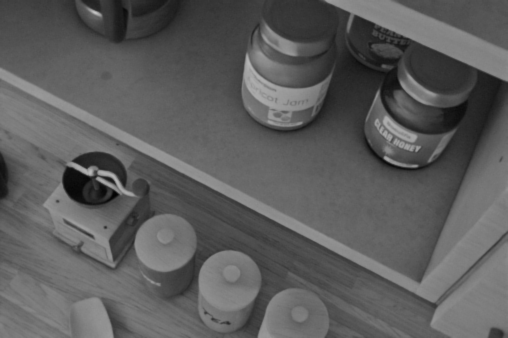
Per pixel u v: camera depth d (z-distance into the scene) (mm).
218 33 594
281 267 1080
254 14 612
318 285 1069
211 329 1012
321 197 511
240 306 911
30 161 1141
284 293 928
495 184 389
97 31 575
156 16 566
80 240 1031
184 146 524
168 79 560
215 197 1139
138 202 1015
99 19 559
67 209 975
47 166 1139
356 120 556
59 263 1046
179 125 535
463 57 314
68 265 1045
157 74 561
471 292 415
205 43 586
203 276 929
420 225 506
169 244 948
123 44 576
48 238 1067
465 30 303
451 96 453
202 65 572
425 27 311
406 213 511
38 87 542
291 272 1077
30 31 573
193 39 587
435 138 488
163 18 577
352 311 1051
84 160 985
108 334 977
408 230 503
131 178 1015
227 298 914
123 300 1023
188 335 1004
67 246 1063
